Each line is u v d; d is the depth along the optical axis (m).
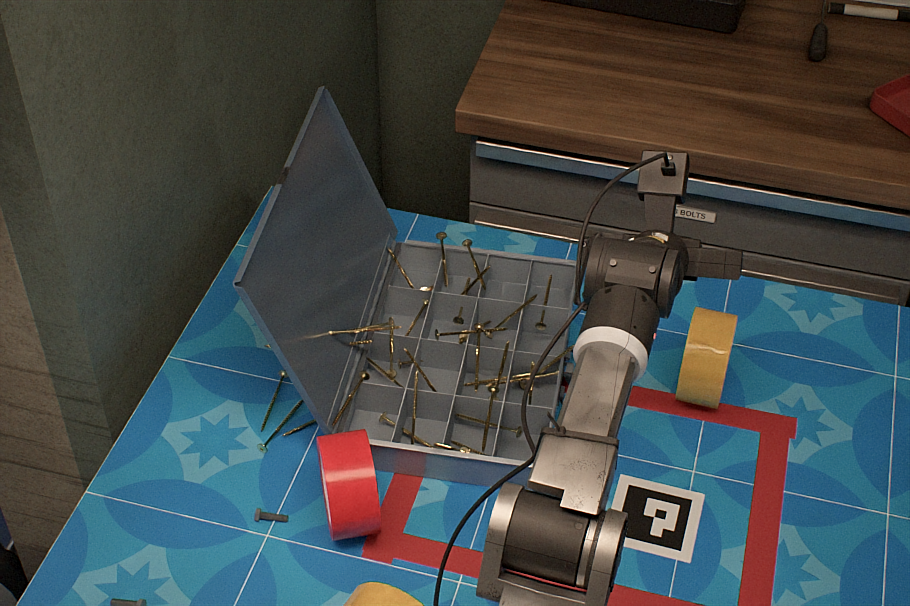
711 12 1.856
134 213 1.551
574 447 0.959
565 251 1.760
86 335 1.489
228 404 1.556
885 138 1.701
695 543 1.422
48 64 1.298
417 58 2.409
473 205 1.883
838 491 1.475
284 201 1.439
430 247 1.691
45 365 1.541
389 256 1.673
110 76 1.429
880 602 1.371
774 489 1.476
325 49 2.124
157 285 1.654
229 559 1.398
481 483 1.470
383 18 2.370
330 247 1.527
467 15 2.320
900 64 1.825
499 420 1.480
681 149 1.682
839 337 1.651
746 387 1.587
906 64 1.825
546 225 1.863
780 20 1.902
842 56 1.837
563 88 1.772
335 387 1.489
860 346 1.640
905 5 1.932
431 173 2.583
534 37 1.861
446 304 1.640
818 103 1.755
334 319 1.511
